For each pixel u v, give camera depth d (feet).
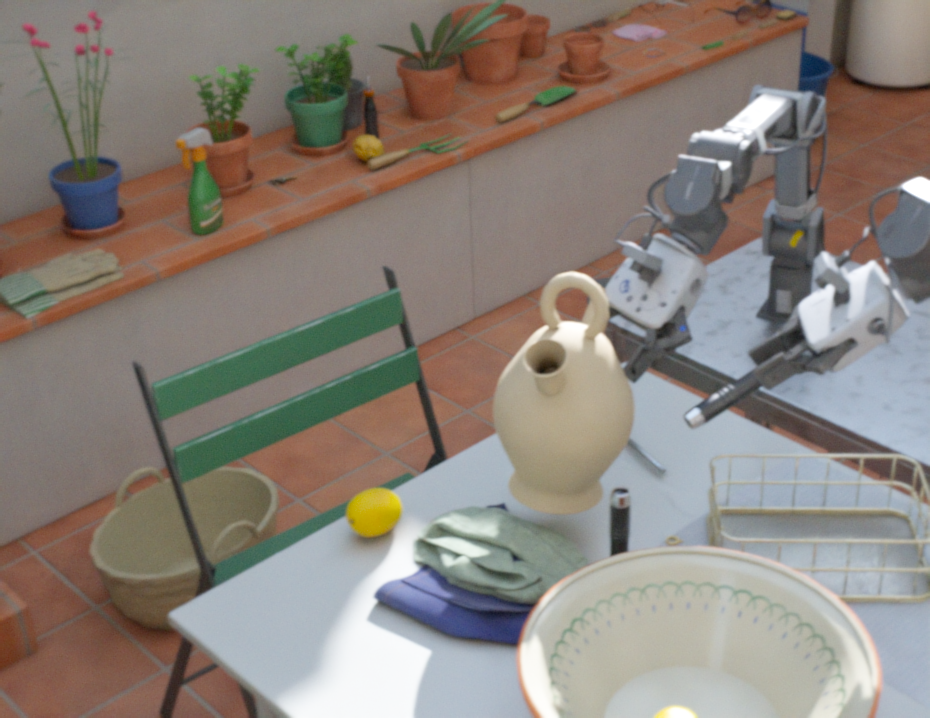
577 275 5.516
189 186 11.065
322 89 11.333
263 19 11.534
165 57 11.040
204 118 11.482
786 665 5.078
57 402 9.773
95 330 9.778
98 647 8.995
